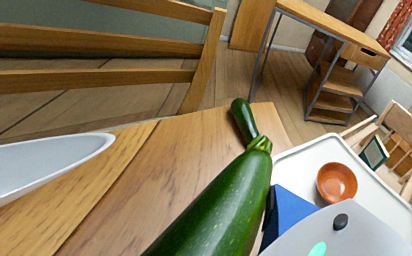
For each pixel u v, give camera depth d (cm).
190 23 82.8
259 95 111.3
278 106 117.8
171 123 25.8
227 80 97.4
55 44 32.1
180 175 22.0
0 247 18.2
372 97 190.0
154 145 23.5
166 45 36.8
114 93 68.8
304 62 213.9
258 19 143.0
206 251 6.1
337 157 42.8
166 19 77.5
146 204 20.2
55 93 65.7
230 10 119.6
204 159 23.8
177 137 24.7
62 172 18.5
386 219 30.8
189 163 23.0
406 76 181.2
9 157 19.5
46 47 32.0
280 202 6.8
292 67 183.6
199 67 41.3
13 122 59.1
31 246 18.3
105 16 70.8
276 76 148.6
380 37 187.6
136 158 22.4
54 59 74.2
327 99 139.0
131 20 73.5
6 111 60.7
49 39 31.7
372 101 189.3
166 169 22.1
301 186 27.7
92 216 19.4
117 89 70.1
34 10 66.0
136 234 19.0
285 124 107.3
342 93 131.5
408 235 29.8
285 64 178.4
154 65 82.3
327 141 46.4
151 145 23.4
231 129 29.0
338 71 159.3
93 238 18.7
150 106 68.0
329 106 132.0
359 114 187.5
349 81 154.7
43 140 19.7
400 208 35.6
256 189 7.7
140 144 23.3
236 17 120.9
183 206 20.5
